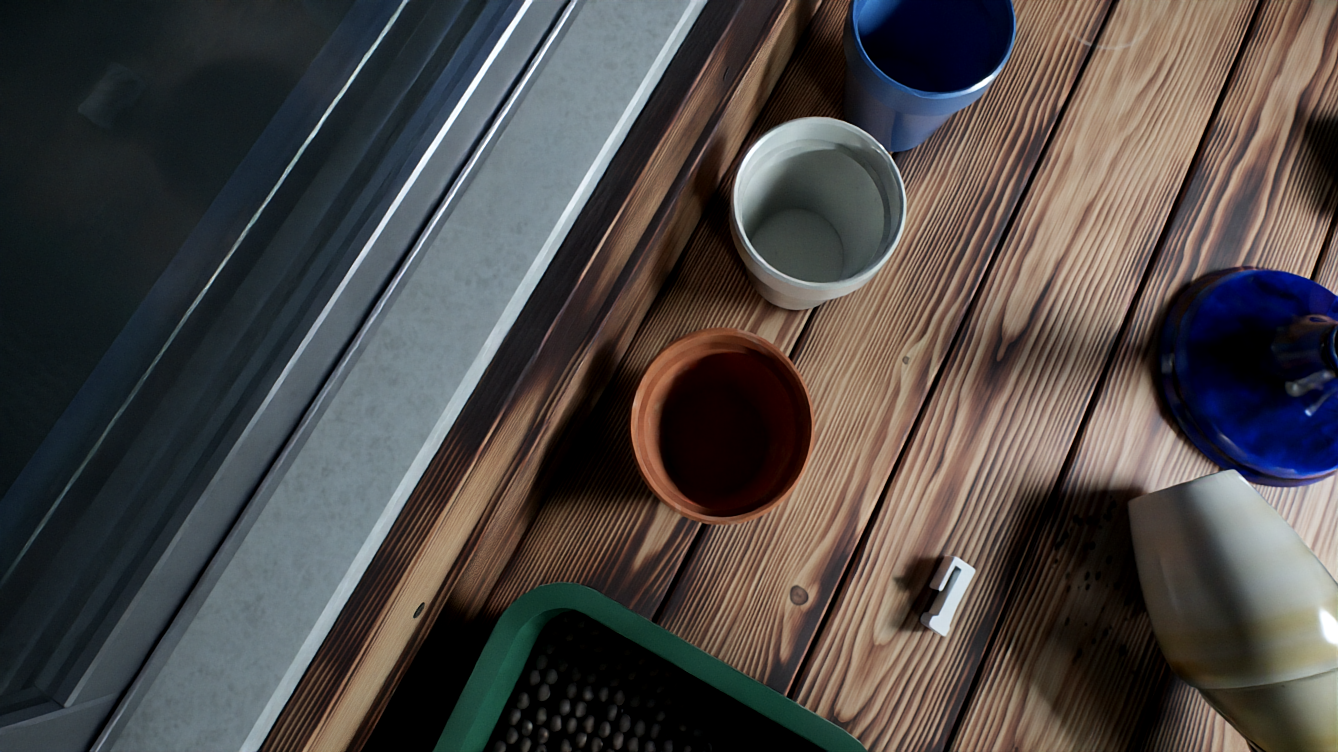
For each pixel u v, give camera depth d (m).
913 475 0.465
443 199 0.326
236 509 0.296
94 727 0.278
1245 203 0.501
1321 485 0.461
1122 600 0.448
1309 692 0.350
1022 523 0.458
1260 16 0.532
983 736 0.432
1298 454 0.443
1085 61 0.532
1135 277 0.491
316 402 0.307
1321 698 0.349
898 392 0.476
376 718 0.354
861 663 0.442
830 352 0.482
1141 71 0.524
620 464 0.469
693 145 0.415
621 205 0.347
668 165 0.385
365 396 0.316
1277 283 0.465
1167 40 0.529
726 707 0.372
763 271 0.401
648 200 0.381
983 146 0.512
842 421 0.472
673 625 0.447
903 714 0.436
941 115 0.450
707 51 0.364
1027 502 0.461
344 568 0.301
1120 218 0.500
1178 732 0.431
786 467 0.396
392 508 0.308
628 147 0.353
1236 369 0.448
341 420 0.314
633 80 0.347
